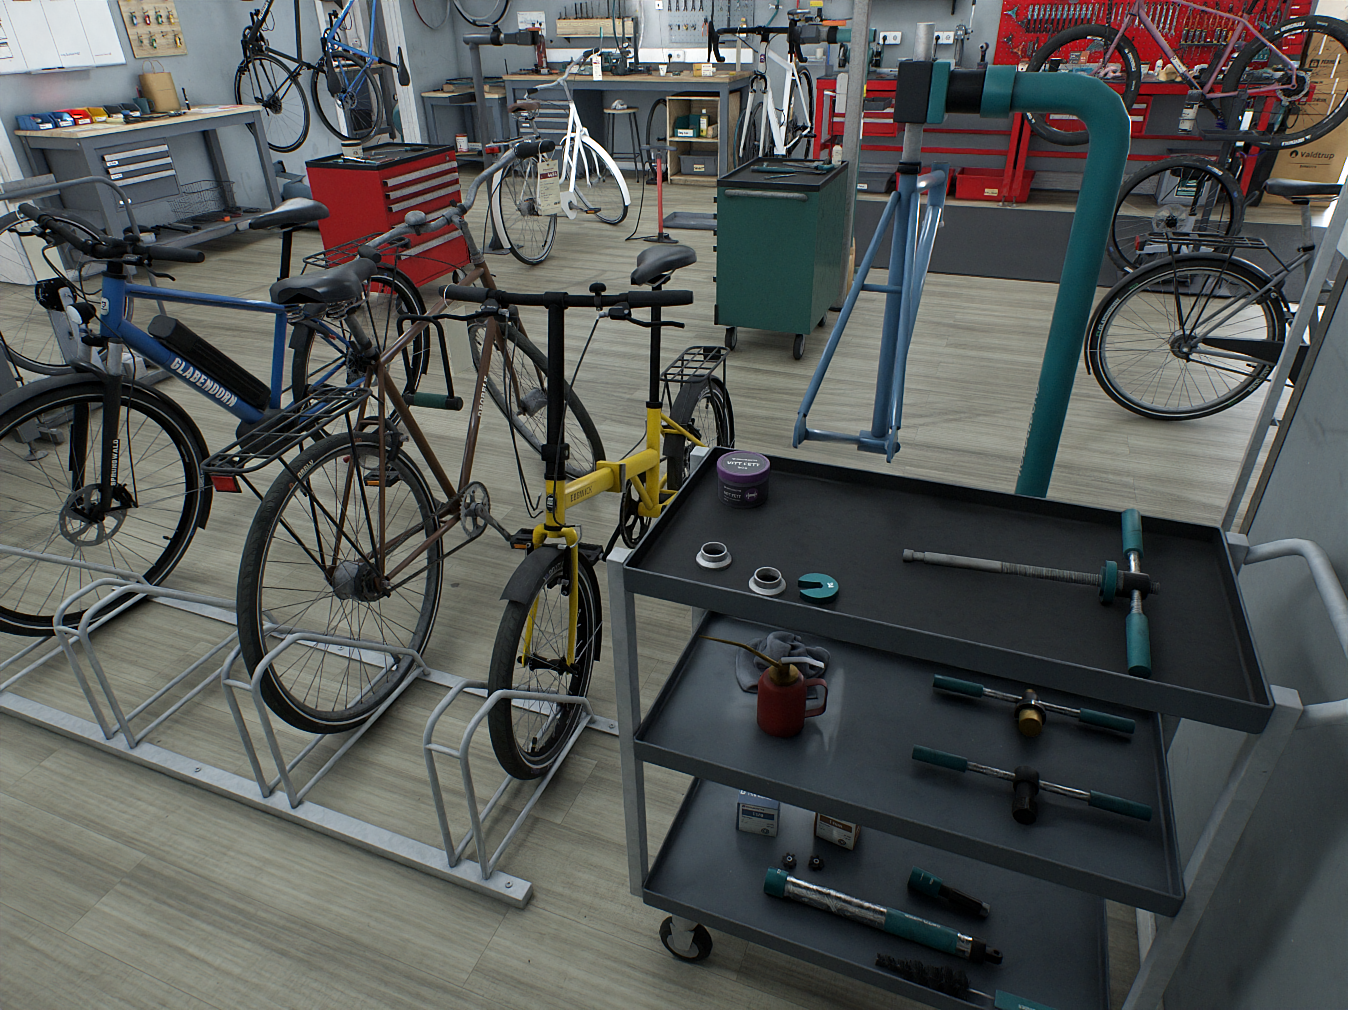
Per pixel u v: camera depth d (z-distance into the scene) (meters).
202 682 2.142
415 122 8.240
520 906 1.637
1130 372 3.846
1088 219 1.269
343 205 4.447
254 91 6.516
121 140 5.098
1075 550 1.143
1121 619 1.017
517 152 2.389
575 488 1.885
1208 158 4.965
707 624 1.508
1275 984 1.017
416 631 2.234
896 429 1.170
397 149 4.717
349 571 1.953
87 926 1.629
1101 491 2.949
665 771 1.925
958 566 1.097
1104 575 1.025
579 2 7.976
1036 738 1.266
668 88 7.369
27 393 2.042
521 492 3.023
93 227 3.670
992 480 3.030
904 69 1.256
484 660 2.260
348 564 1.974
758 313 3.980
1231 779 0.936
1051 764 1.223
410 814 1.838
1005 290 4.920
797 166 4.110
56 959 1.573
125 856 1.761
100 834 1.809
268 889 1.689
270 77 6.629
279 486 1.726
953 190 7.373
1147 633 0.955
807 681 1.266
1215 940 1.228
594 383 3.860
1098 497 2.915
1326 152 6.396
